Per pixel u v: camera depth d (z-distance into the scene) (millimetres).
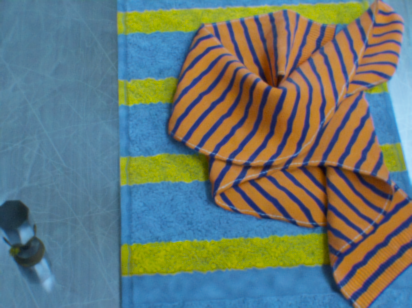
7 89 565
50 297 482
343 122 532
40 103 559
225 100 545
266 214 506
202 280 485
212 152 519
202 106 539
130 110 552
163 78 567
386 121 550
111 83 569
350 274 486
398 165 531
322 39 586
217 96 547
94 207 515
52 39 590
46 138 543
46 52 584
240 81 537
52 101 560
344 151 517
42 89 566
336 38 571
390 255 493
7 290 484
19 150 538
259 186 516
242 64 552
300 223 504
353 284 482
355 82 548
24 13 604
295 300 479
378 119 551
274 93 517
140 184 520
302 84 530
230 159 517
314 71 546
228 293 481
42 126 549
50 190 522
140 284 483
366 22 574
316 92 531
